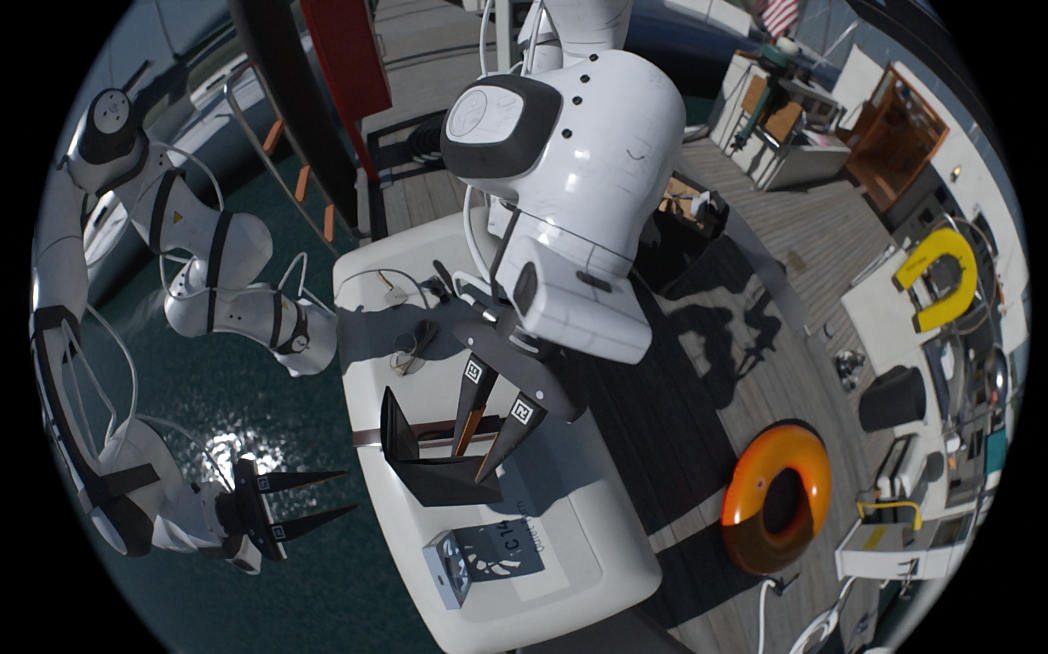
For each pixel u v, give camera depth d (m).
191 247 0.243
